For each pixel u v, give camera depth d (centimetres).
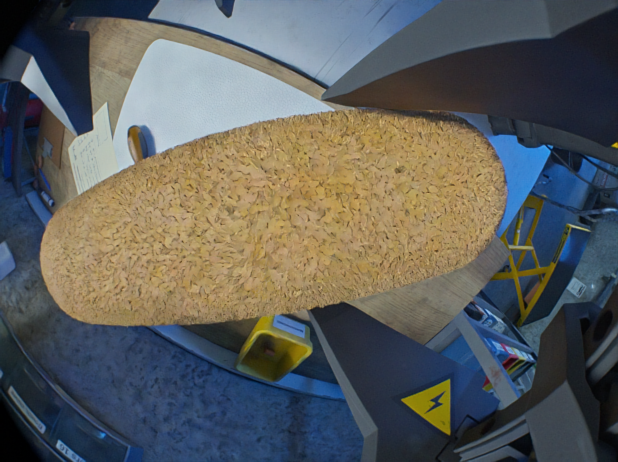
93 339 20.9
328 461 30.1
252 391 39.9
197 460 17.4
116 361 22.2
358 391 5.2
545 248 148.6
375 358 6.3
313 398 46.2
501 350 46.8
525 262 151.8
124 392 18.9
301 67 28.0
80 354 15.9
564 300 139.7
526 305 183.0
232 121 24.7
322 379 50.7
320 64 28.0
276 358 44.7
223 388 36.3
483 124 32.7
